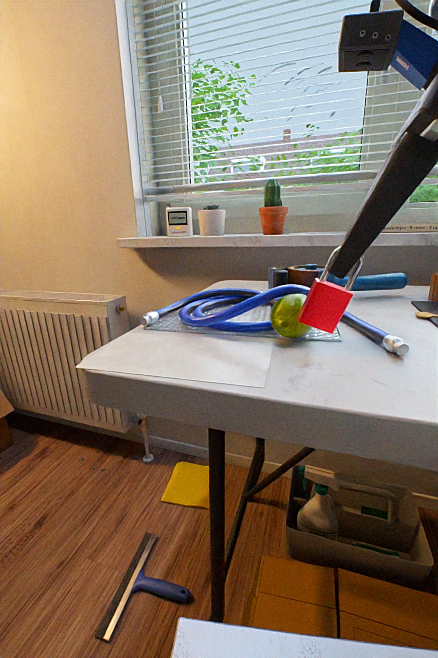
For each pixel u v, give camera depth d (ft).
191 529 2.926
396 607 2.083
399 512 2.910
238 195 2.979
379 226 0.830
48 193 3.454
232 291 1.854
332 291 0.974
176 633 0.584
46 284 3.885
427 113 0.624
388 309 1.695
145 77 3.123
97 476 3.599
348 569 2.449
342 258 0.919
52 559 2.679
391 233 2.295
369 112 2.686
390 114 2.608
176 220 2.940
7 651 2.067
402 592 2.170
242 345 1.248
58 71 2.977
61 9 2.784
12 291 3.847
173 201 3.502
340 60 0.795
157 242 2.969
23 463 3.829
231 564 2.604
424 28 2.398
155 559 2.663
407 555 2.604
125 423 3.562
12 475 3.640
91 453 3.977
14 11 2.939
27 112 3.231
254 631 0.582
